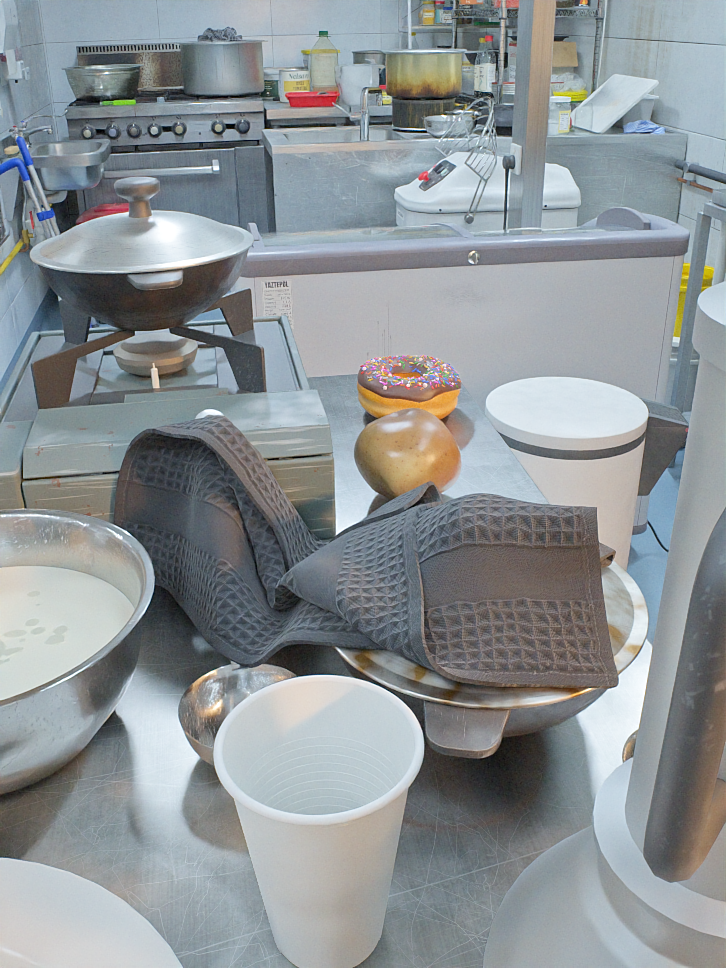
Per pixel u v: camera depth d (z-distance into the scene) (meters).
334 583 0.499
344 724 0.400
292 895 0.359
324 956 0.381
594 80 3.975
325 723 0.401
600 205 3.422
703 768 0.196
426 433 0.726
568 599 0.474
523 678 0.447
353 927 0.373
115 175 4.241
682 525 0.237
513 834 0.457
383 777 0.396
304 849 0.339
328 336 1.960
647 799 0.272
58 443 0.642
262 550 0.586
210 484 0.607
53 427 0.667
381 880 0.369
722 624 0.179
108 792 0.485
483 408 2.096
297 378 0.792
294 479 0.657
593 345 2.069
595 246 1.957
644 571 2.321
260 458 0.605
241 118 4.269
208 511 0.595
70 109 4.109
